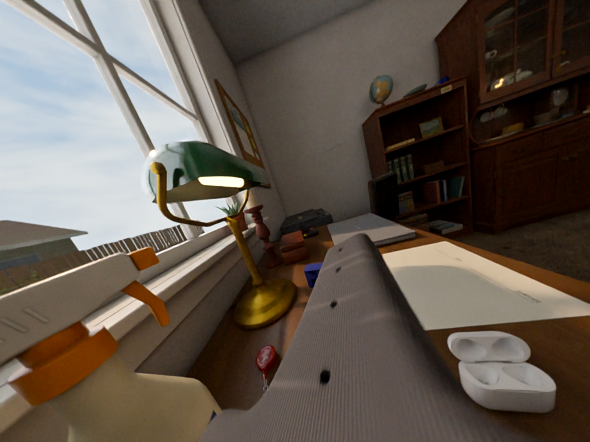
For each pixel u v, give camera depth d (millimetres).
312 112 1615
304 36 1459
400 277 296
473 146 1387
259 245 770
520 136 1199
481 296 213
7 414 107
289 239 563
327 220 943
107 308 231
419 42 1437
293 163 1750
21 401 113
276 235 1161
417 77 1505
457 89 1294
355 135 1654
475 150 1361
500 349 132
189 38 668
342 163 1730
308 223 949
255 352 244
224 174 189
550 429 110
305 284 378
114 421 91
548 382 111
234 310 370
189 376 241
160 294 225
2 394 115
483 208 1447
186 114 644
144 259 117
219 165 183
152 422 103
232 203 795
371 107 1583
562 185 1289
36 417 131
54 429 136
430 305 224
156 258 123
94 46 356
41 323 80
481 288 224
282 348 236
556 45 1137
